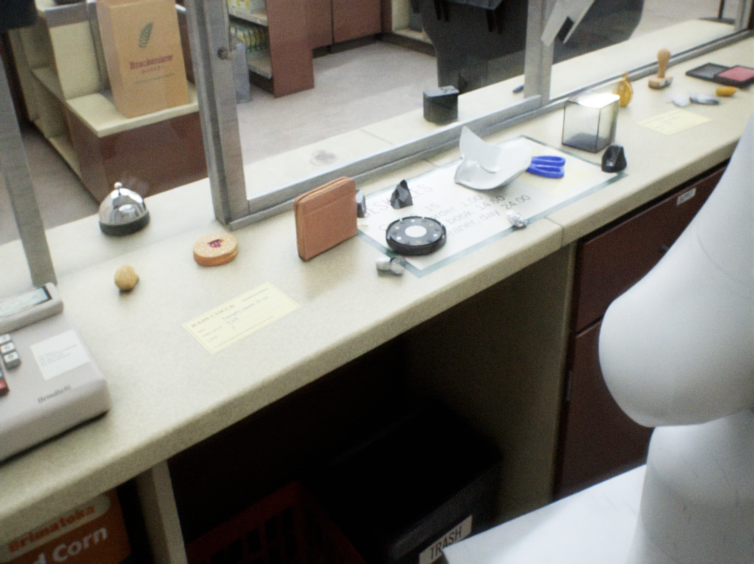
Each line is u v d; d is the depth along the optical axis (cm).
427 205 116.5
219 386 80.3
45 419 72.3
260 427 148.5
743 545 62.5
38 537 84.2
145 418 76.4
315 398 155.8
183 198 123.7
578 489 140.8
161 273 102.3
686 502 62.2
